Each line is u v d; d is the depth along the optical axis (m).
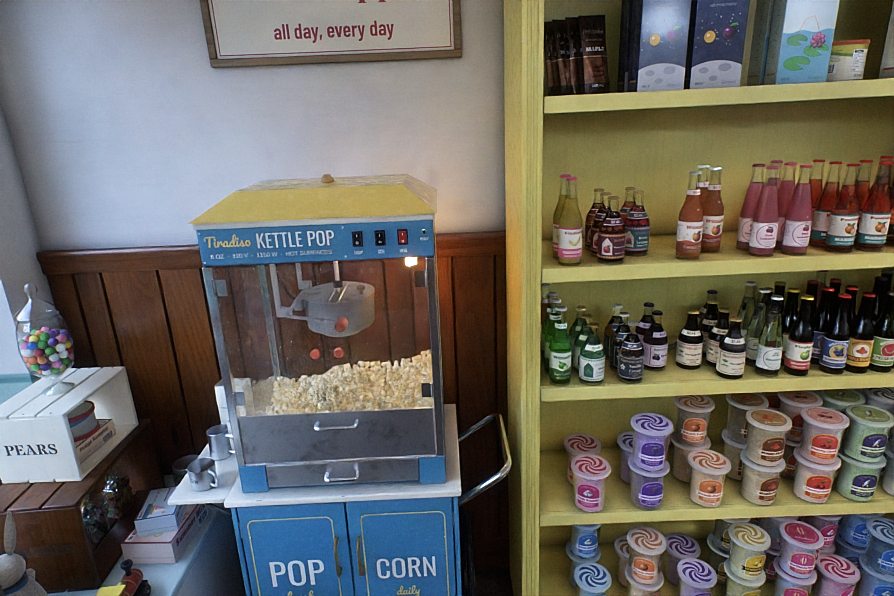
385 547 1.544
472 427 1.860
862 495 1.745
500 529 2.211
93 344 1.944
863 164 1.783
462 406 2.041
